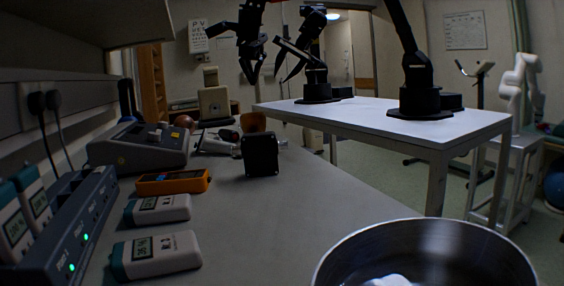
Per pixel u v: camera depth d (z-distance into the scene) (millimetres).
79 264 206
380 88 4081
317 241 292
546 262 1008
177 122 863
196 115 3324
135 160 534
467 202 1581
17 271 127
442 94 802
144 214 332
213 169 560
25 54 359
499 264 153
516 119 1318
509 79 1350
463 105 2840
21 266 133
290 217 350
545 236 1225
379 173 2823
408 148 566
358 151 3639
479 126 579
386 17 3586
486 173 2412
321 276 170
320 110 993
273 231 320
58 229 202
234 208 385
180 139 674
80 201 272
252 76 674
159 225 339
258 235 313
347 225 318
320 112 948
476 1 2294
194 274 243
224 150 650
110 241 292
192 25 2823
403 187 2423
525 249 1197
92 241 259
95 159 503
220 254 277
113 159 517
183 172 477
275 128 3732
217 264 260
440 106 734
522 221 1481
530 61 1258
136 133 621
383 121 720
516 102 1293
